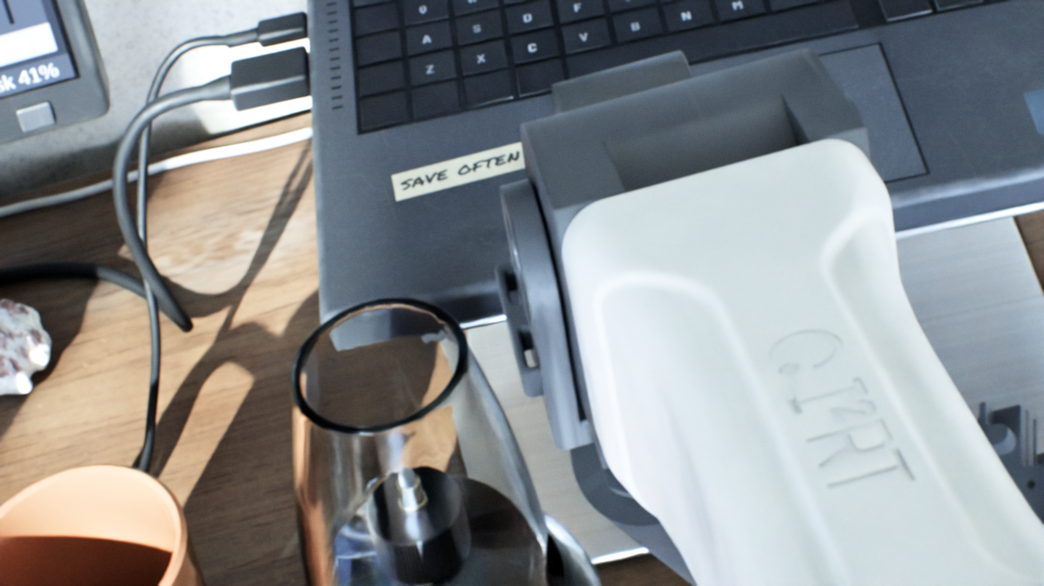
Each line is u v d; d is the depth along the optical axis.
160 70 0.882
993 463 0.341
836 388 0.361
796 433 0.353
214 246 1.002
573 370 0.486
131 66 1.053
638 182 0.450
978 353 0.868
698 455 0.365
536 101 0.806
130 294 0.988
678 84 0.472
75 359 0.962
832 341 0.373
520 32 0.838
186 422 0.922
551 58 0.823
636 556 0.830
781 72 0.465
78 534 0.784
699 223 0.418
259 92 0.848
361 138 0.807
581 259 0.424
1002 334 0.873
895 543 0.323
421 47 0.841
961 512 0.329
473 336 0.922
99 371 0.954
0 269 1.005
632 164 0.451
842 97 0.449
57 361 0.963
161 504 0.760
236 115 1.082
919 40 0.796
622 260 0.413
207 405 0.927
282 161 1.039
